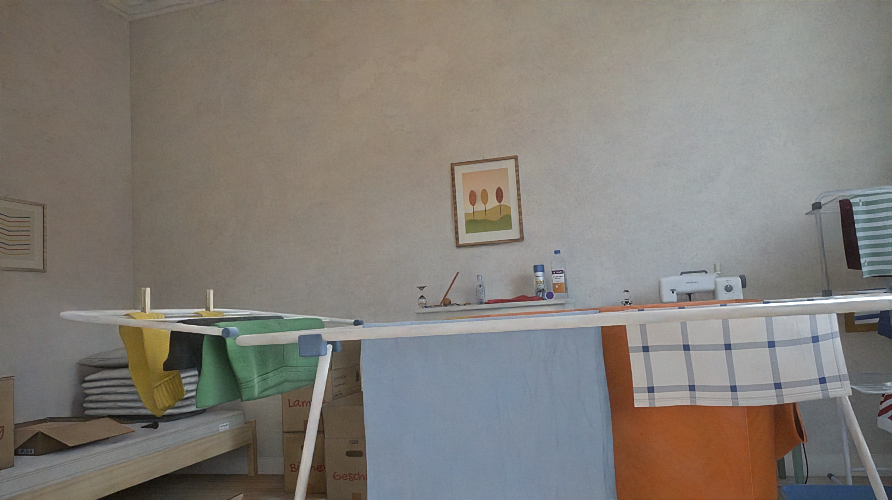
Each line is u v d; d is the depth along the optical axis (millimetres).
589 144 3750
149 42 4633
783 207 3453
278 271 4222
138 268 4512
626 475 1122
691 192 3582
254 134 4347
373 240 4061
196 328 1085
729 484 1065
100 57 4406
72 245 4053
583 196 3737
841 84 3423
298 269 4184
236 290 4294
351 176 4135
